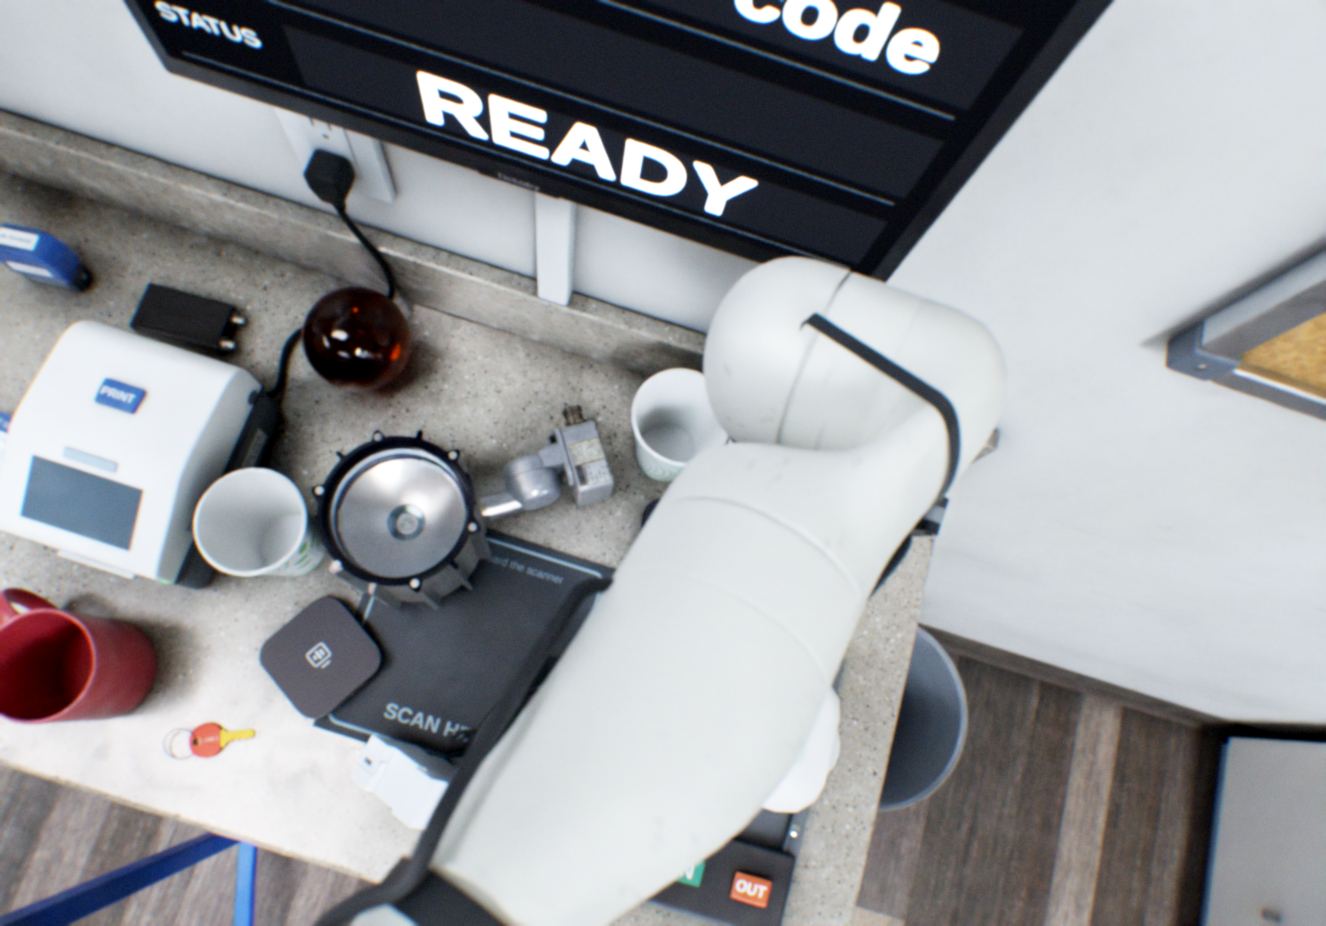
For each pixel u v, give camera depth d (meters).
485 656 0.713
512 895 0.171
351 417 0.751
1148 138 0.387
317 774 0.678
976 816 1.622
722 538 0.227
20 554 0.693
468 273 0.700
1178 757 1.694
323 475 0.736
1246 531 0.767
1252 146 0.373
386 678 0.700
